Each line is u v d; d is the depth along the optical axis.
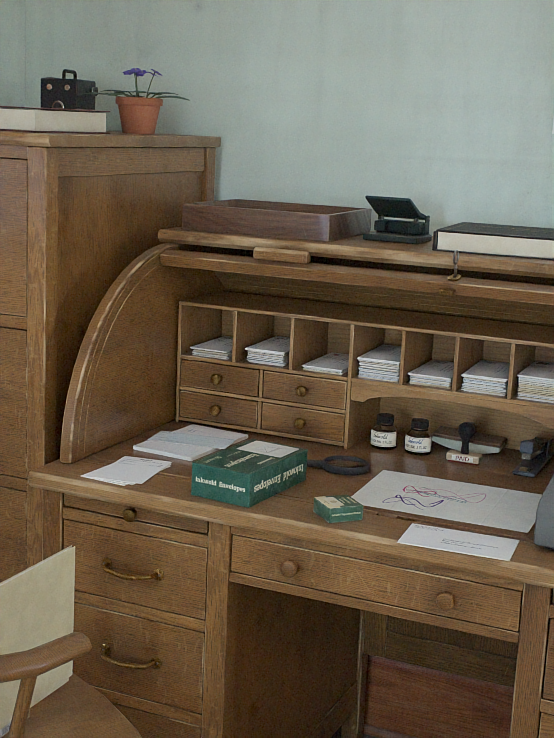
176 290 2.352
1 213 2.124
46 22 2.803
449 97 2.444
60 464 2.079
